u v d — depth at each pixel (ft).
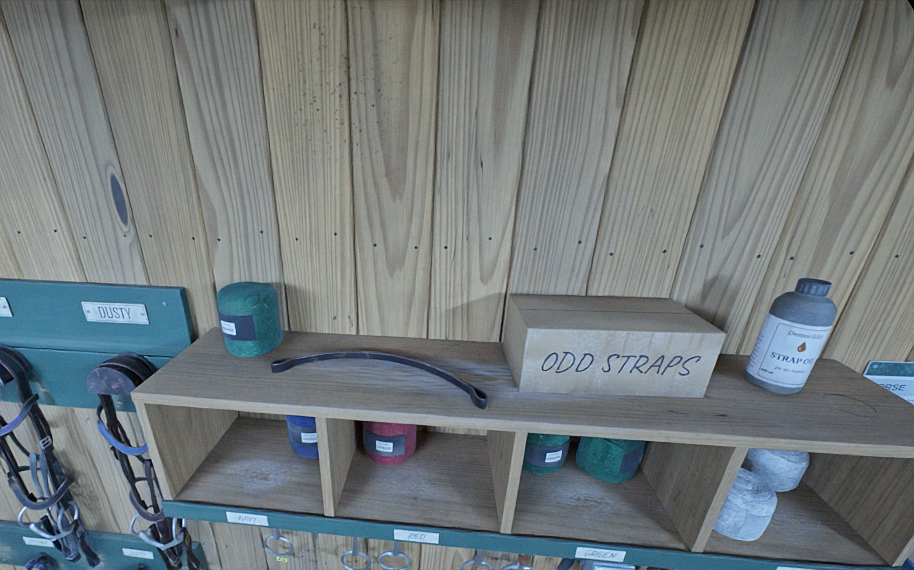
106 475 3.342
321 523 2.128
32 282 2.605
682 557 1.952
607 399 1.923
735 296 2.229
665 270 2.211
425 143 2.093
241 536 3.461
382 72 1.989
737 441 1.692
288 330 2.621
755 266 2.157
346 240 2.339
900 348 2.243
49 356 2.821
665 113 1.928
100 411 2.789
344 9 1.911
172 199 2.354
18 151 2.341
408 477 2.405
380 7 1.887
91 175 2.350
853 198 1.985
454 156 2.103
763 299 2.219
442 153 2.104
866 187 1.961
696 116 1.919
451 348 2.396
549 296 2.228
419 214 2.237
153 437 2.052
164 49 2.051
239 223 2.365
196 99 2.125
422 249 2.312
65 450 3.278
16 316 2.719
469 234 2.250
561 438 2.294
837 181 1.964
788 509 2.204
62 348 2.783
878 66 1.774
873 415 1.815
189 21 1.989
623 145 1.999
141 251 2.517
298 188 2.251
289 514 2.139
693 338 1.817
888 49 1.744
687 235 2.144
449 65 1.947
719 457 1.805
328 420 1.930
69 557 3.589
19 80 2.189
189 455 2.362
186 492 2.281
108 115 2.226
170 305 2.554
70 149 2.305
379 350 2.366
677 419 1.784
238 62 2.036
